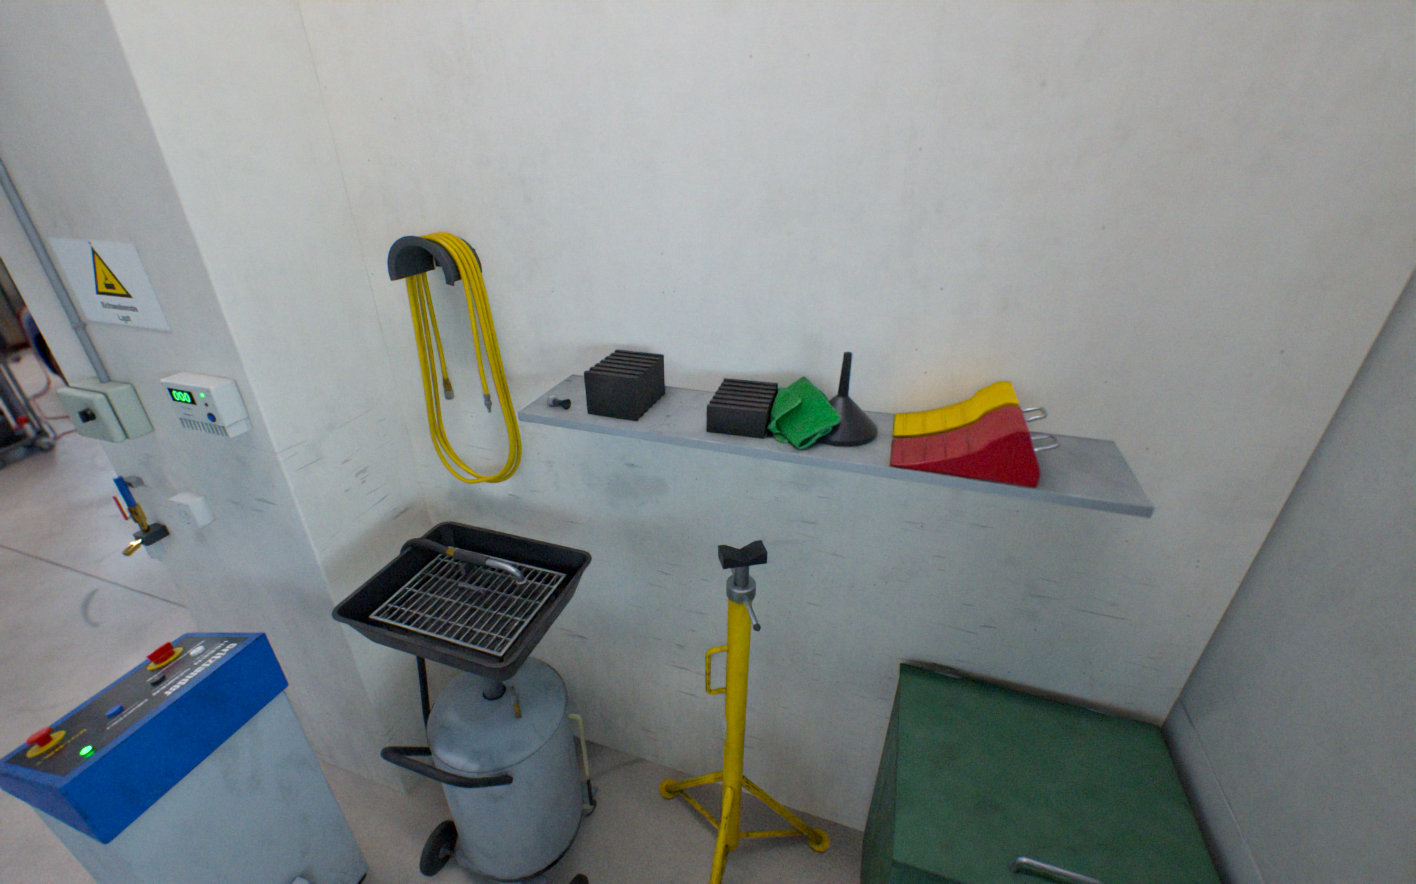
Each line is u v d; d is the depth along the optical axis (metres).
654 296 1.358
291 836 1.553
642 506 1.651
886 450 1.142
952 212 1.086
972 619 1.456
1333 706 0.937
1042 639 1.415
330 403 1.559
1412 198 0.880
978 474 1.037
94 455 4.372
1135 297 1.050
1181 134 0.935
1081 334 1.104
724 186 1.200
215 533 1.714
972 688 1.471
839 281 1.207
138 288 1.335
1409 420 0.881
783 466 1.443
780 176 1.157
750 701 1.858
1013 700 1.439
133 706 1.252
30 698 2.465
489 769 1.460
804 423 1.171
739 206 1.207
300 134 1.378
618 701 2.088
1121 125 0.954
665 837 1.946
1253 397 1.058
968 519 1.343
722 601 1.709
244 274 1.306
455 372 1.662
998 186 1.045
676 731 2.053
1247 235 0.962
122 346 1.459
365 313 1.621
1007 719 1.393
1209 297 1.015
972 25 0.961
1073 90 0.955
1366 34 0.825
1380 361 0.949
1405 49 0.819
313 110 1.399
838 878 1.833
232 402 1.366
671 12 1.095
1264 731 1.076
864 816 1.920
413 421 1.807
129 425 1.518
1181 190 0.965
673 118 1.175
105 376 1.513
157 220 1.221
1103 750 1.320
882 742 1.745
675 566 1.710
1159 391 1.103
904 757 1.311
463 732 1.494
